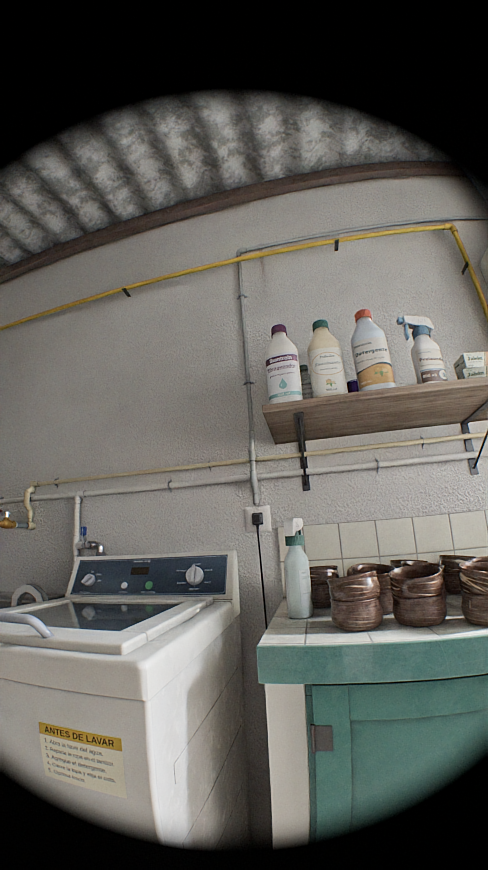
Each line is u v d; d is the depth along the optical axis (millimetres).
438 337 1073
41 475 1336
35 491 1327
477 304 1062
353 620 579
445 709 465
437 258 1131
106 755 413
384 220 1216
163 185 1342
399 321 856
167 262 1420
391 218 1211
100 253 1542
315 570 841
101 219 1482
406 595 579
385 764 473
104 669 437
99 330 1426
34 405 1427
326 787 478
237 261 1276
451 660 467
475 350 1034
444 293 1098
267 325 1233
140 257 1467
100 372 1373
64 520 1265
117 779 402
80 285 1523
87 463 1293
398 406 846
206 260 1370
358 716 495
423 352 816
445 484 978
